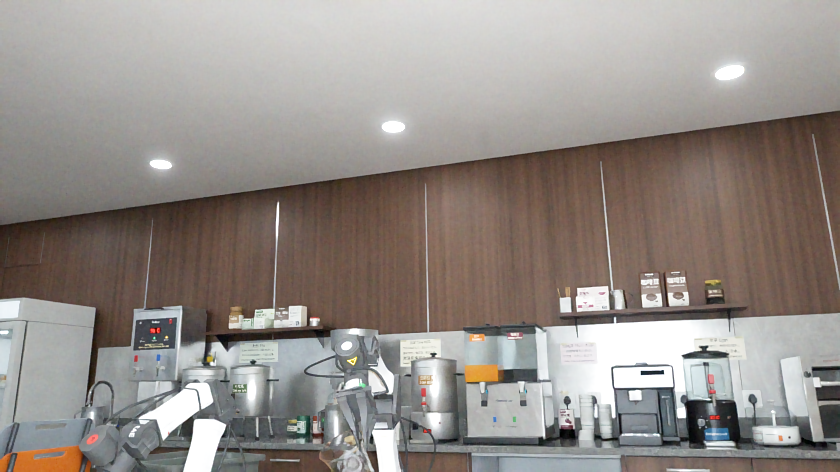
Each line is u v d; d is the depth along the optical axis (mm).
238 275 4357
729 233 3360
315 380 3973
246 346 4196
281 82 2913
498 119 3355
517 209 3786
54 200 4628
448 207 3941
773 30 2551
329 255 4150
